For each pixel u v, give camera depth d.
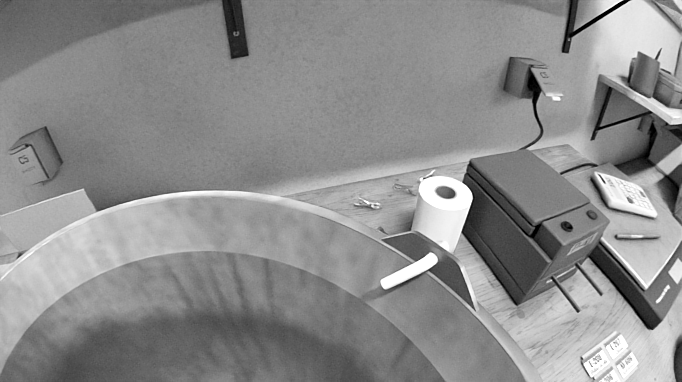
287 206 0.157
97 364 0.168
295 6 0.353
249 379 0.269
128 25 0.299
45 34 0.250
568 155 0.639
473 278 0.385
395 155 0.561
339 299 0.162
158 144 0.418
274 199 0.161
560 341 0.292
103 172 0.412
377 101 0.479
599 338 0.281
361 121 0.495
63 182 0.393
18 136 0.313
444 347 0.115
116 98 0.352
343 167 0.546
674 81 0.379
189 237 0.175
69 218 0.313
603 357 0.255
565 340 0.292
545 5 0.421
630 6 0.439
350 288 0.153
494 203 0.362
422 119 0.524
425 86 0.483
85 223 0.151
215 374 0.252
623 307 0.306
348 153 0.529
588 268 0.372
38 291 0.131
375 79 0.453
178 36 0.333
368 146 0.531
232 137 0.450
